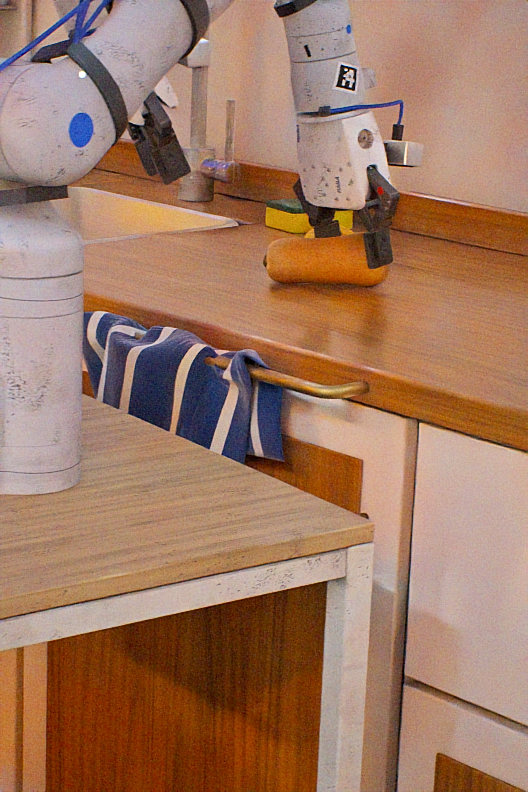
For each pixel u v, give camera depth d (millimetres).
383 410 1753
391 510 1760
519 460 1643
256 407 1810
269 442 1811
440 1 2372
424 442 1719
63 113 1439
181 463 1618
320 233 2107
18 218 1497
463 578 1709
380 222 2028
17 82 1445
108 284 2054
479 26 2334
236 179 2576
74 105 1446
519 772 1695
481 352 1818
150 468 1601
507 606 1677
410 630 1765
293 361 1809
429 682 1757
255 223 2468
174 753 2035
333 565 1474
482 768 1726
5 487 1517
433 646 1747
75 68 1450
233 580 1419
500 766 1710
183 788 2033
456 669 1731
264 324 1897
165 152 1965
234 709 1954
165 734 2041
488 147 2352
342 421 1789
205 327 1892
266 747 1927
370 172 2022
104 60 1466
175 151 1969
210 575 1409
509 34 2303
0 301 1482
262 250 2281
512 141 2324
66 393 1517
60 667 2160
